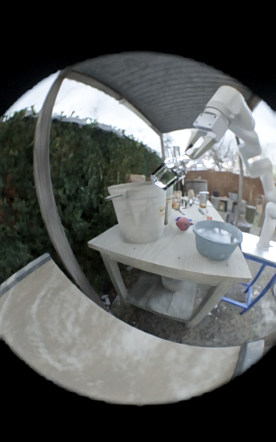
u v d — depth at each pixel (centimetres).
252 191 249.5
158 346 7.8
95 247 46.6
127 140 92.3
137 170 117.7
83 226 65.1
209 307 32.7
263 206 143.5
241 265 22.2
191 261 30.0
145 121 81.0
